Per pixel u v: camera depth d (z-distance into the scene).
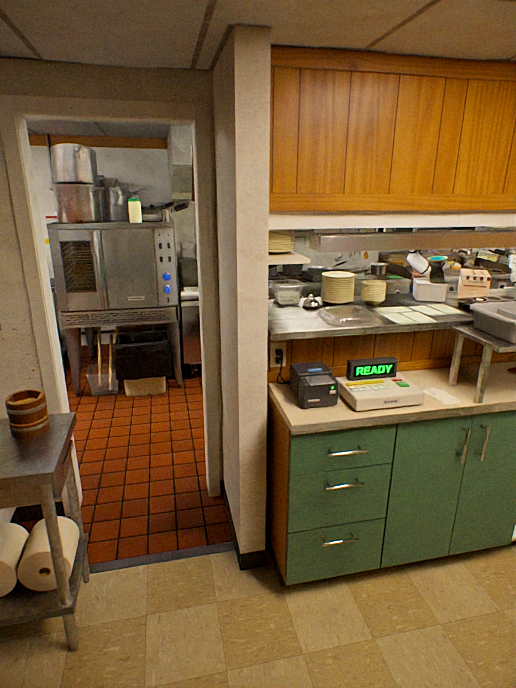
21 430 1.616
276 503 1.987
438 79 1.748
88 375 4.377
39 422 1.643
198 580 2.068
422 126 1.793
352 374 1.857
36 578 1.693
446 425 1.827
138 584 2.046
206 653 1.741
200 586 2.036
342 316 1.976
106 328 4.777
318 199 1.783
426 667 1.692
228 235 1.809
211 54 1.704
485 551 2.240
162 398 3.893
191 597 1.981
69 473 1.849
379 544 1.962
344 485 1.760
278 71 1.616
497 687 1.624
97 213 3.471
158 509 2.530
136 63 1.819
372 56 1.658
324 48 1.625
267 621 1.871
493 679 1.651
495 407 1.821
